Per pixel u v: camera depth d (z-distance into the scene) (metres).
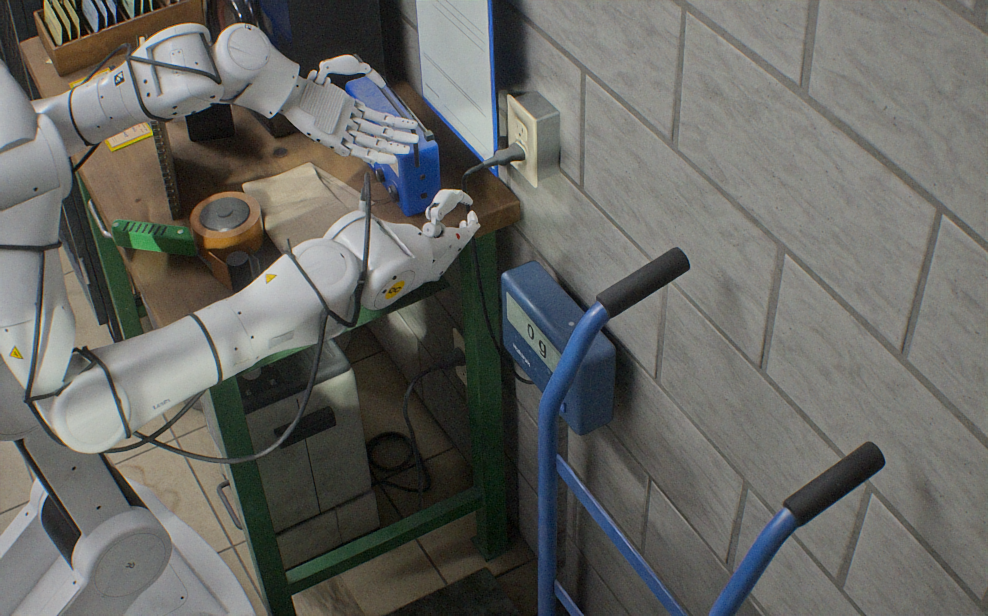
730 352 1.623
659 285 1.503
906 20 1.108
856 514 1.494
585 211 1.837
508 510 2.659
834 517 1.540
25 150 1.252
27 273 1.272
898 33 1.124
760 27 1.310
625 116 1.634
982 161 1.090
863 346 1.362
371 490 2.563
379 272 1.494
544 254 2.017
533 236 2.029
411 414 2.887
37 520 1.995
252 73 1.635
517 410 2.387
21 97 1.270
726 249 1.540
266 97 1.671
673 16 1.448
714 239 1.556
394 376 2.967
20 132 1.247
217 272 1.879
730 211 1.500
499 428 2.375
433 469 2.777
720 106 1.434
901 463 1.374
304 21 2.022
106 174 2.095
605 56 1.619
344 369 2.311
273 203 2.005
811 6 1.224
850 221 1.301
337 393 2.332
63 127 1.649
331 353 2.323
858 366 1.384
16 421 1.644
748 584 1.311
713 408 1.718
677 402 1.809
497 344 2.077
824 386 1.459
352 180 2.053
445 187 2.032
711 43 1.401
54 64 2.319
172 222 2.001
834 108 1.254
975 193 1.114
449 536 2.654
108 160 2.122
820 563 1.612
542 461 1.618
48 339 1.300
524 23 1.782
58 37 2.297
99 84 1.637
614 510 2.153
